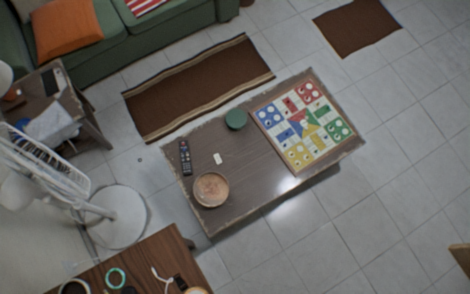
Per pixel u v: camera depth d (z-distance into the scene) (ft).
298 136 5.367
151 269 3.771
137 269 3.805
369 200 6.467
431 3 7.911
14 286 3.350
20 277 3.551
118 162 6.734
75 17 5.629
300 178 5.208
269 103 5.536
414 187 6.529
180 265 3.819
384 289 5.964
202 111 6.999
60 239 5.144
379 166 6.665
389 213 6.385
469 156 6.707
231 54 7.413
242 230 6.331
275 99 5.599
